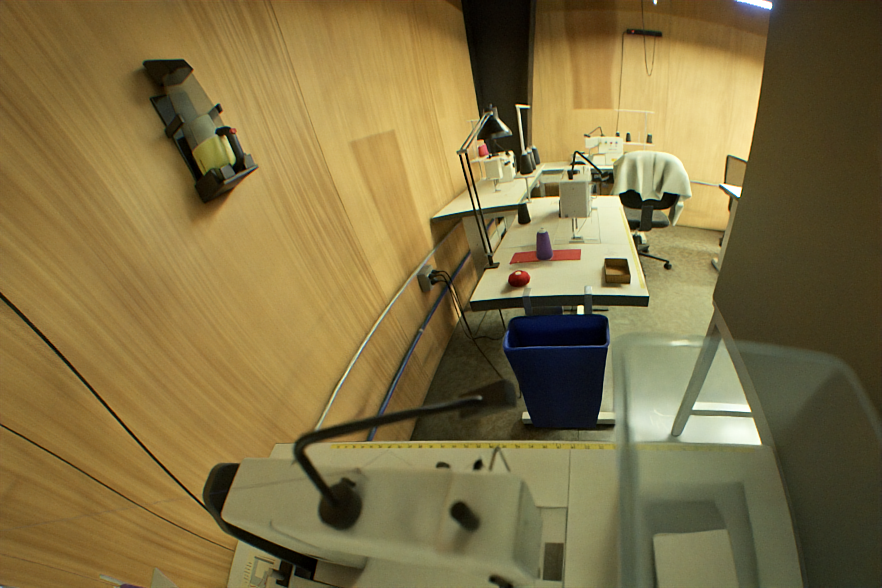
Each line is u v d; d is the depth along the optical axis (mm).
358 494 255
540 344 952
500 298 814
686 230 2810
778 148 334
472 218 1481
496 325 1950
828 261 329
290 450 590
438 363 1784
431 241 1477
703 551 426
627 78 1464
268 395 653
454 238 1758
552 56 1279
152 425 284
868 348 290
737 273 643
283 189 474
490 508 247
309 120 404
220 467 279
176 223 199
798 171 314
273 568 445
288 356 711
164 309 258
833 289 336
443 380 1716
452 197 1600
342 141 596
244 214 385
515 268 907
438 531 243
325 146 537
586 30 1011
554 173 1969
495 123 664
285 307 657
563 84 1561
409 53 580
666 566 419
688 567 416
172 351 312
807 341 426
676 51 1113
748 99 1395
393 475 272
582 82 1538
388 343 1256
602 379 906
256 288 528
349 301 951
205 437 446
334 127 520
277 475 277
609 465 529
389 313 1228
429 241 1456
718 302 785
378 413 1213
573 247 974
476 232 1566
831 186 258
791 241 407
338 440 987
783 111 263
